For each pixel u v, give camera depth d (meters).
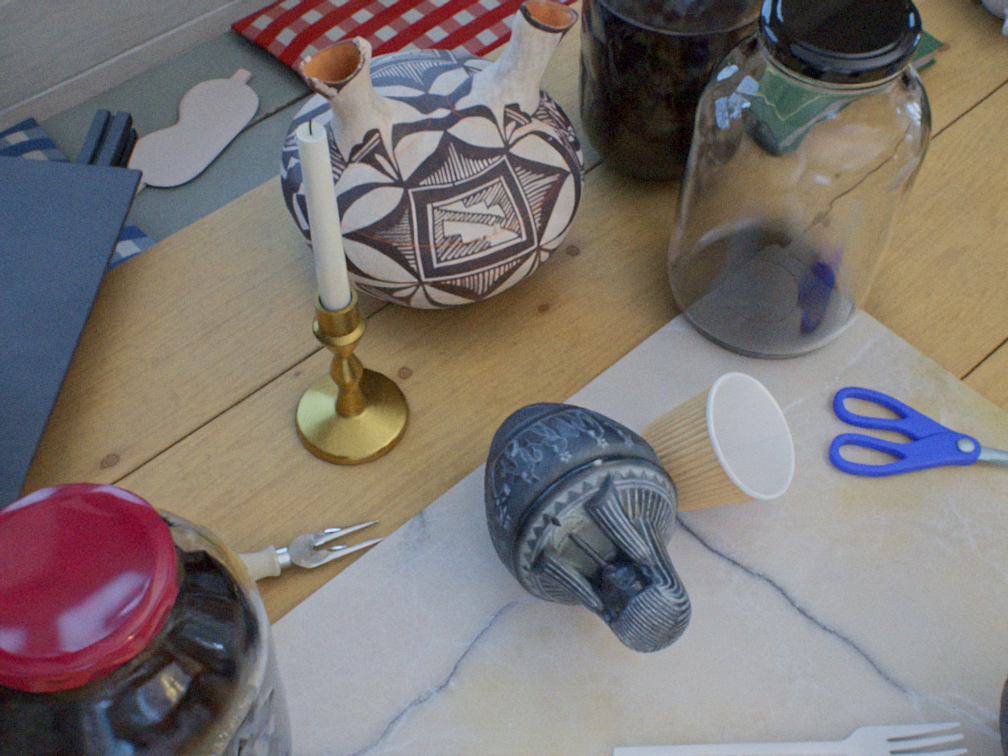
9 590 0.546
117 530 0.564
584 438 0.779
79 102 1.694
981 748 0.799
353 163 0.897
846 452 0.928
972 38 1.219
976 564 0.876
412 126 0.904
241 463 0.913
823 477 0.915
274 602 0.848
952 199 1.090
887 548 0.881
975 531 0.891
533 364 0.973
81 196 1.017
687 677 0.820
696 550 0.876
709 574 0.865
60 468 0.907
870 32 0.791
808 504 0.901
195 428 0.931
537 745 0.791
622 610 0.736
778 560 0.873
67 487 0.575
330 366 0.884
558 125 0.952
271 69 1.641
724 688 0.816
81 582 0.548
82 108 1.585
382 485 0.904
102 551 0.557
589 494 0.757
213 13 1.758
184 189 1.507
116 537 0.562
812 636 0.840
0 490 0.853
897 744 0.792
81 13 1.612
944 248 1.056
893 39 0.787
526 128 0.927
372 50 1.600
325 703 0.804
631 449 0.786
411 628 0.835
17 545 0.558
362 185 0.891
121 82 1.721
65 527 0.564
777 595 0.857
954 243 1.060
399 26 1.623
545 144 0.929
